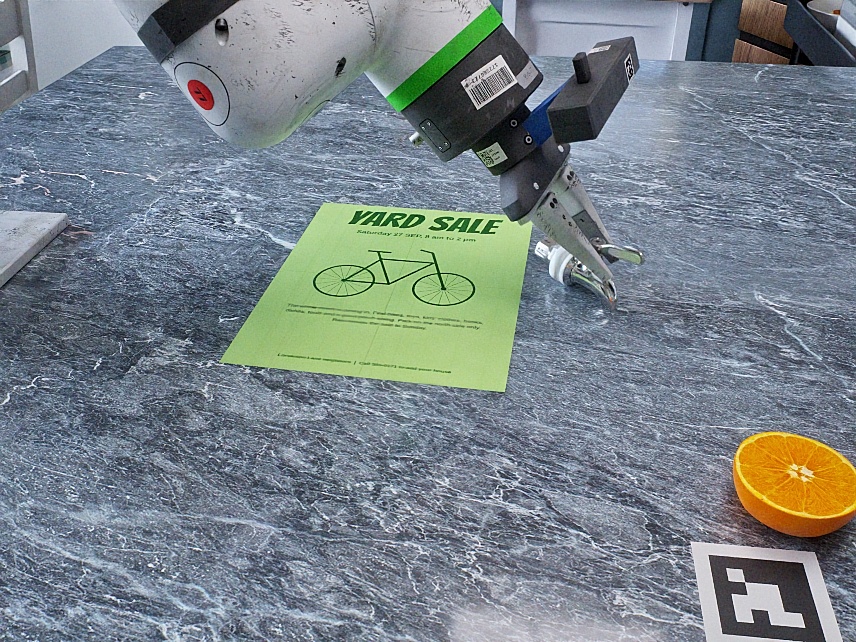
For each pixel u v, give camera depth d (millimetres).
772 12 2114
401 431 541
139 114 1067
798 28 1687
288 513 482
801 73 1183
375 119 1037
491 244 755
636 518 475
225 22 459
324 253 745
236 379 590
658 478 502
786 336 626
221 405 566
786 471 461
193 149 961
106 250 756
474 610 424
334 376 592
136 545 462
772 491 447
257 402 568
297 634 413
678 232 771
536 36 1826
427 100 574
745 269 712
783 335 628
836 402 560
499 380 585
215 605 428
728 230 773
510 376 589
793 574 439
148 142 983
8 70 3009
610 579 439
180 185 876
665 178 875
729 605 423
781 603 424
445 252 743
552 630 413
